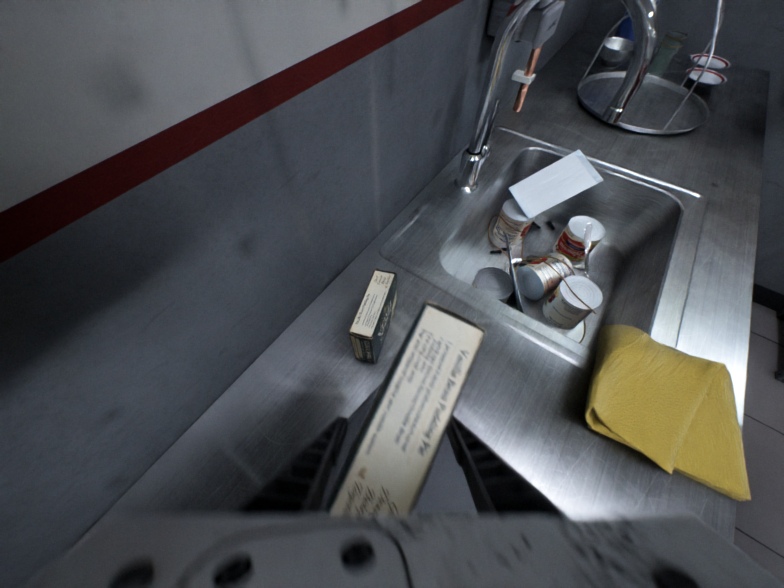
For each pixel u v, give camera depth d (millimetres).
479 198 664
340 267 558
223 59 241
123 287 262
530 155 781
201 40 223
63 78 178
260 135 299
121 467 359
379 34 362
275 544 61
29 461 268
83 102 189
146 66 205
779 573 1001
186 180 262
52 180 195
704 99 895
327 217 452
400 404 140
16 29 157
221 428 418
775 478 1145
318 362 468
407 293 535
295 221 400
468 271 771
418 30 416
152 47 203
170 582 54
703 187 683
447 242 599
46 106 178
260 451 402
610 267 775
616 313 642
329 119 362
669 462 377
